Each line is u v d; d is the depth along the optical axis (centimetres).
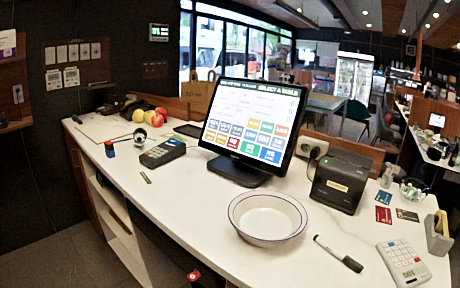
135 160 77.6
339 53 647.5
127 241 102.8
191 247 42.1
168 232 47.2
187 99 151.0
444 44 381.4
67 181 141.9
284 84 62.6
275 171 60.3
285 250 41.1
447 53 427.0
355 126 476.8
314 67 775.0
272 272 35.9
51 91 117.9
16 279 81.7
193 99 147.6
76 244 132.1
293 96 60.4
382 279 30.1
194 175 69.9
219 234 45.7
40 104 114.0
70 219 147.5
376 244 38.4
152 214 50.6
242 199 51.7
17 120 95.7
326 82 714.2
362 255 37.2
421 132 190.9
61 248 124.0
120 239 103.3
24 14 84.5
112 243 130.1
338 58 655.5
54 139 128.1
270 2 458.4
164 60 188.5
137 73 171.1
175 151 78.8
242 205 51.1
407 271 28.3
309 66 788.1
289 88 61.5
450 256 101.6
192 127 115.5
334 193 52.4
